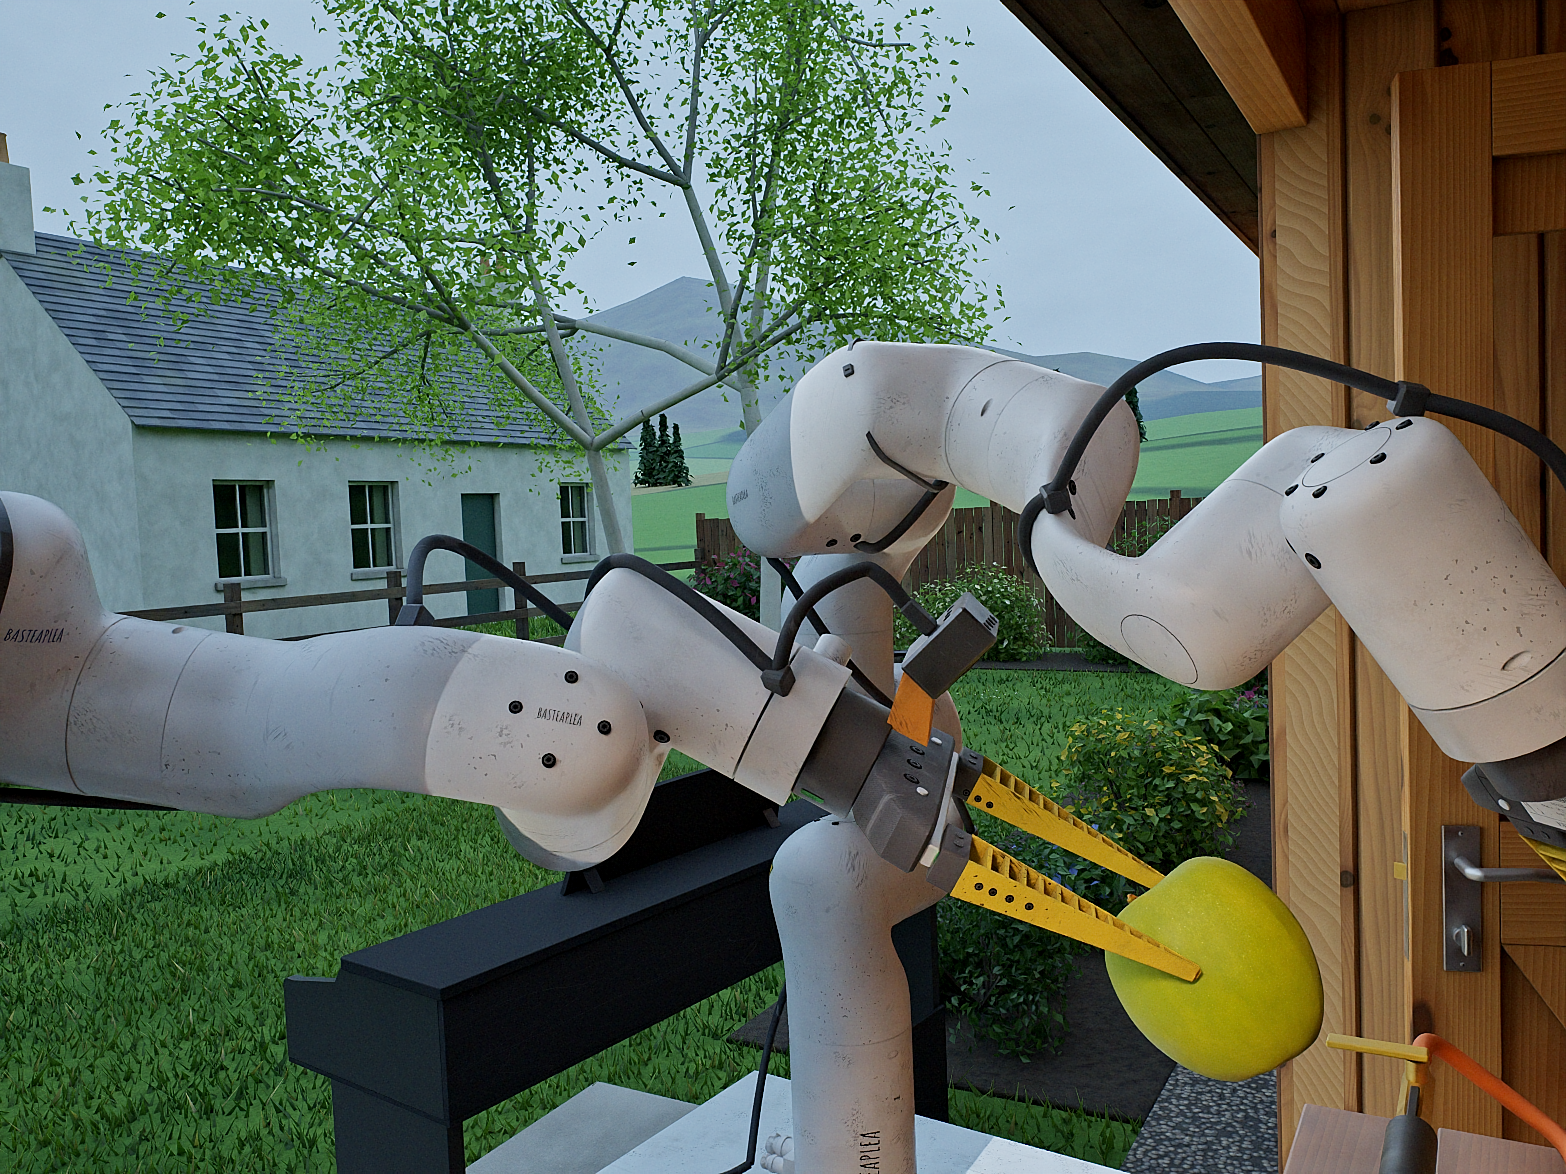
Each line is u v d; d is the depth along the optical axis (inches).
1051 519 24.32
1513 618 18.97
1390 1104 70.88
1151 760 199.60
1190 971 21.73
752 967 89.46
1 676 20.71
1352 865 70.98
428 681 20.41
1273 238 70.73
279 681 21.47
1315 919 72.16
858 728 23.28
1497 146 57.18
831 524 32.76
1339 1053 72.02
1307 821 72.00
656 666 23.20
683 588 23.40
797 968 36.57
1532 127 56.78
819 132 381.91
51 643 21.03
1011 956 137.91
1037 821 25.47
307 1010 76.30
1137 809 211.47
